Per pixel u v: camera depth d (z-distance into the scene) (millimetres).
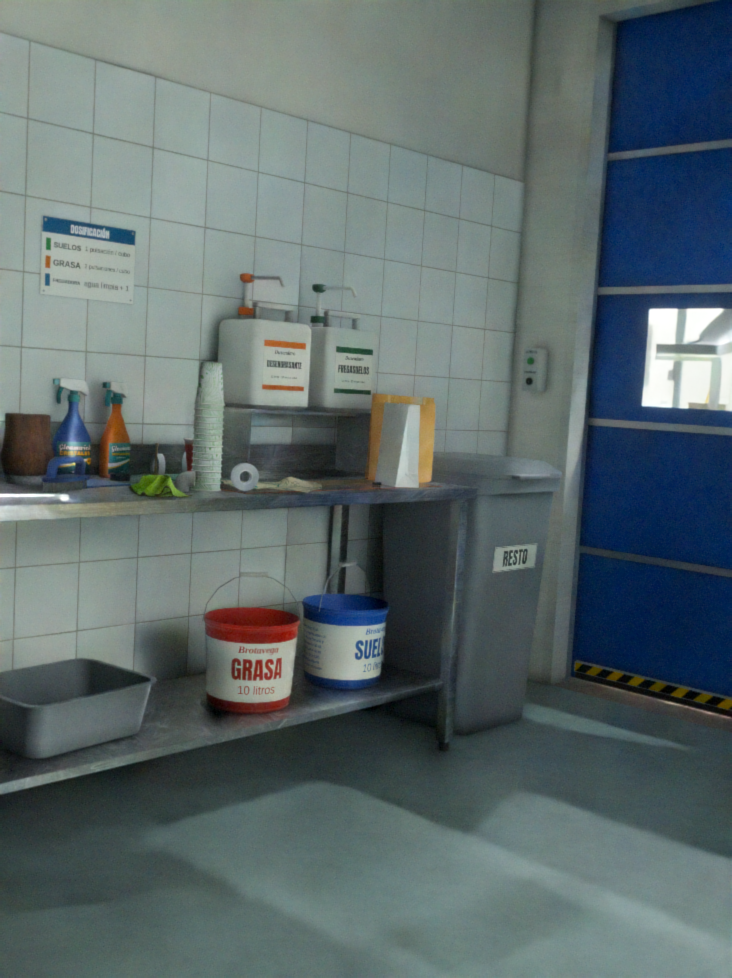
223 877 2612
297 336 3458
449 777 3379
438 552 3787
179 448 3439
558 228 4452
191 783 3207
